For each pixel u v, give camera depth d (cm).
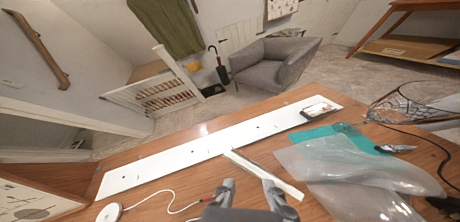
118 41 168.3
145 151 38.4
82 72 108.3
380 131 26.8
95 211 28.6
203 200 24.5
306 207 20.9
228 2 108.6
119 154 40.0
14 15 80.3
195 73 167.0
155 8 90.1
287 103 38.0
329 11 152.2
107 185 31.1
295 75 108.2
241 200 23.7
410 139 24.5
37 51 85.1
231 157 15.3
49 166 29.6
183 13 100.0
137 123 134.7
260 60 135.6
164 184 29.4
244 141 31.2
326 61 173.9
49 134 161.6
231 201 10.2
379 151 23.8
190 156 31.7
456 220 16.3
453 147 22.1
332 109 29.7
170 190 27.9
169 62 98.7
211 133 37.5
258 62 136.7
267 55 130.4
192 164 30.0
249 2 114.1
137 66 207.8
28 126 149.0
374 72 136.6
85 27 145.5
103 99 111.1
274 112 35.8
